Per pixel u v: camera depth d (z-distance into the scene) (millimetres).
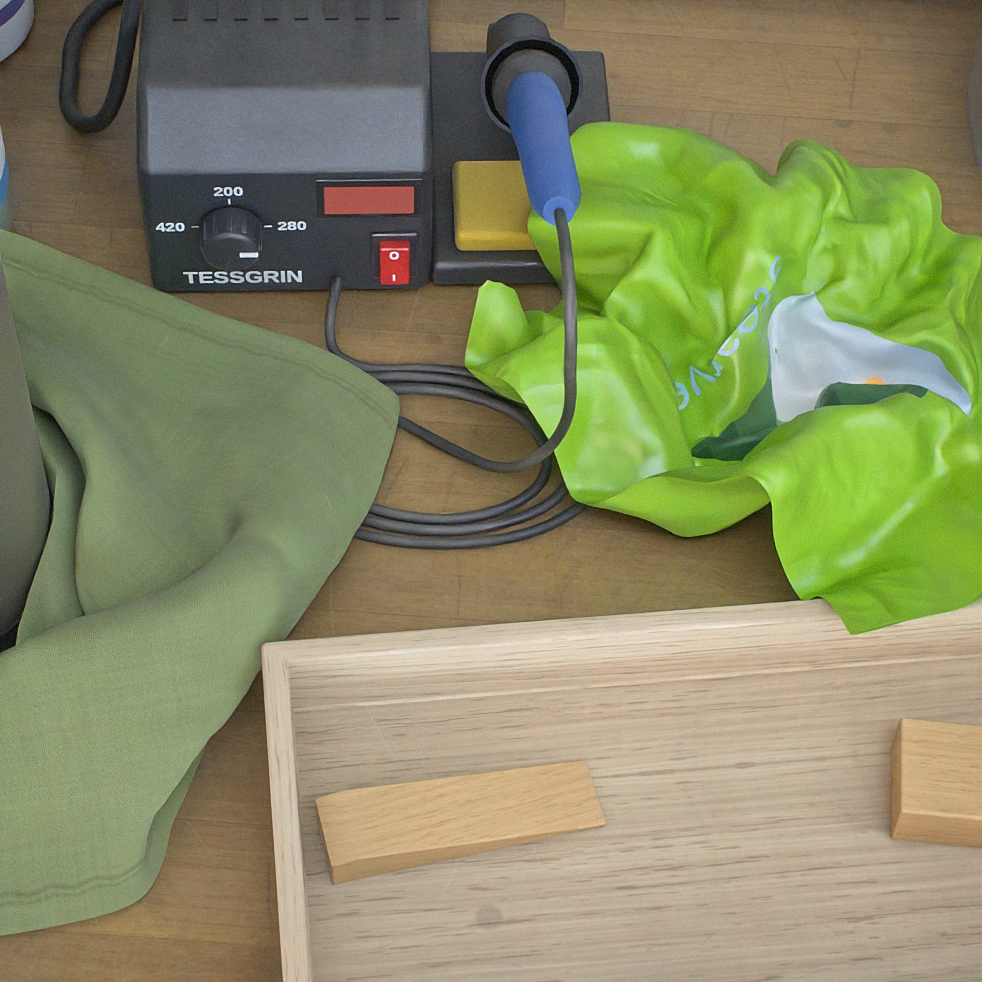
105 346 872
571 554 828
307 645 762
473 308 893
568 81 852
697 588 821
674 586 821
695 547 831
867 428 782
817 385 859
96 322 880
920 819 749
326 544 799
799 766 777
